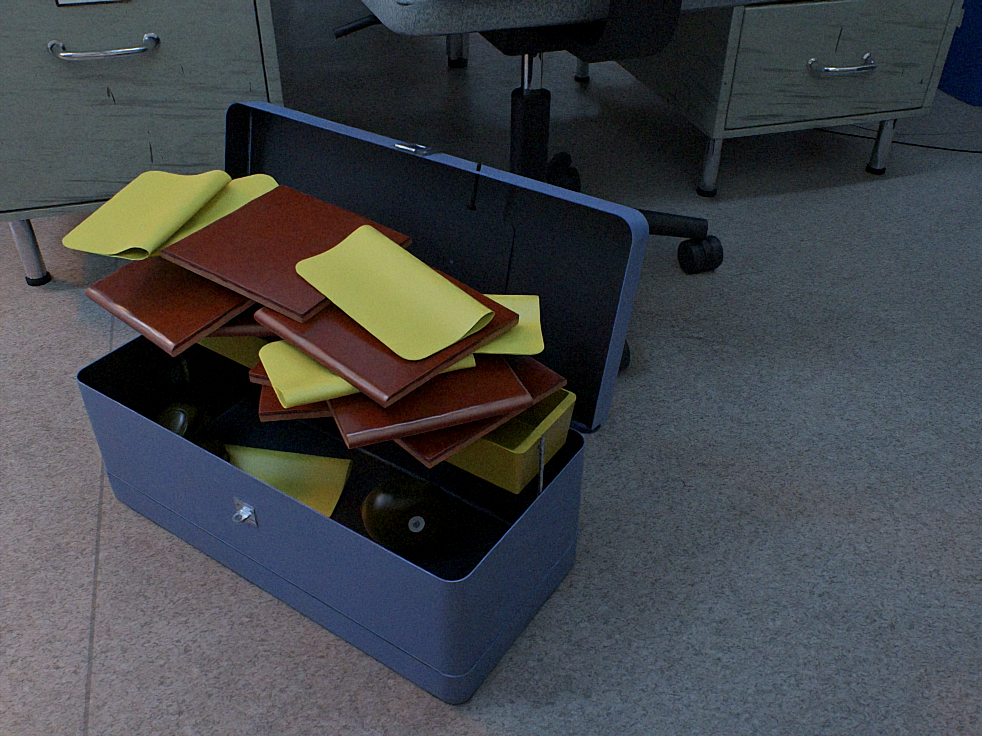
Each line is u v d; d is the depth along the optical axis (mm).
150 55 1132
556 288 810
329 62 2094
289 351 705
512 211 812
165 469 850
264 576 843
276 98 1208
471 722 754
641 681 787
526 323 751
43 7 1068
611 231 765
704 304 1276
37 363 1149
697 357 1174
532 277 821
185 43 1136
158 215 788
